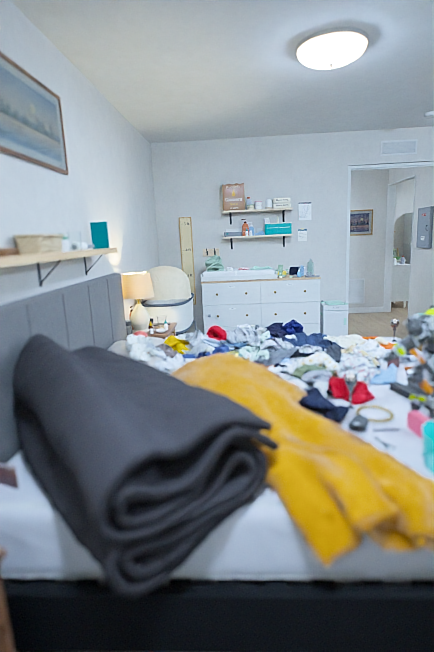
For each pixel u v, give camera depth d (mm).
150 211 4574
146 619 1166
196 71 2731
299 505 1129
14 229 1826
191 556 1200
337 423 1653
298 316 4484
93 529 1008
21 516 1210
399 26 2252
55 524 1203
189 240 4868
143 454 879
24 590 1187
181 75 2786
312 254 4844
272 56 2555
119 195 3425
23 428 1448
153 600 1151
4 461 1519
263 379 1679
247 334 2734
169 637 1175
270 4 1980
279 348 2598
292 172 4665
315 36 2279
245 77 2872
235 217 4802
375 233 6580
